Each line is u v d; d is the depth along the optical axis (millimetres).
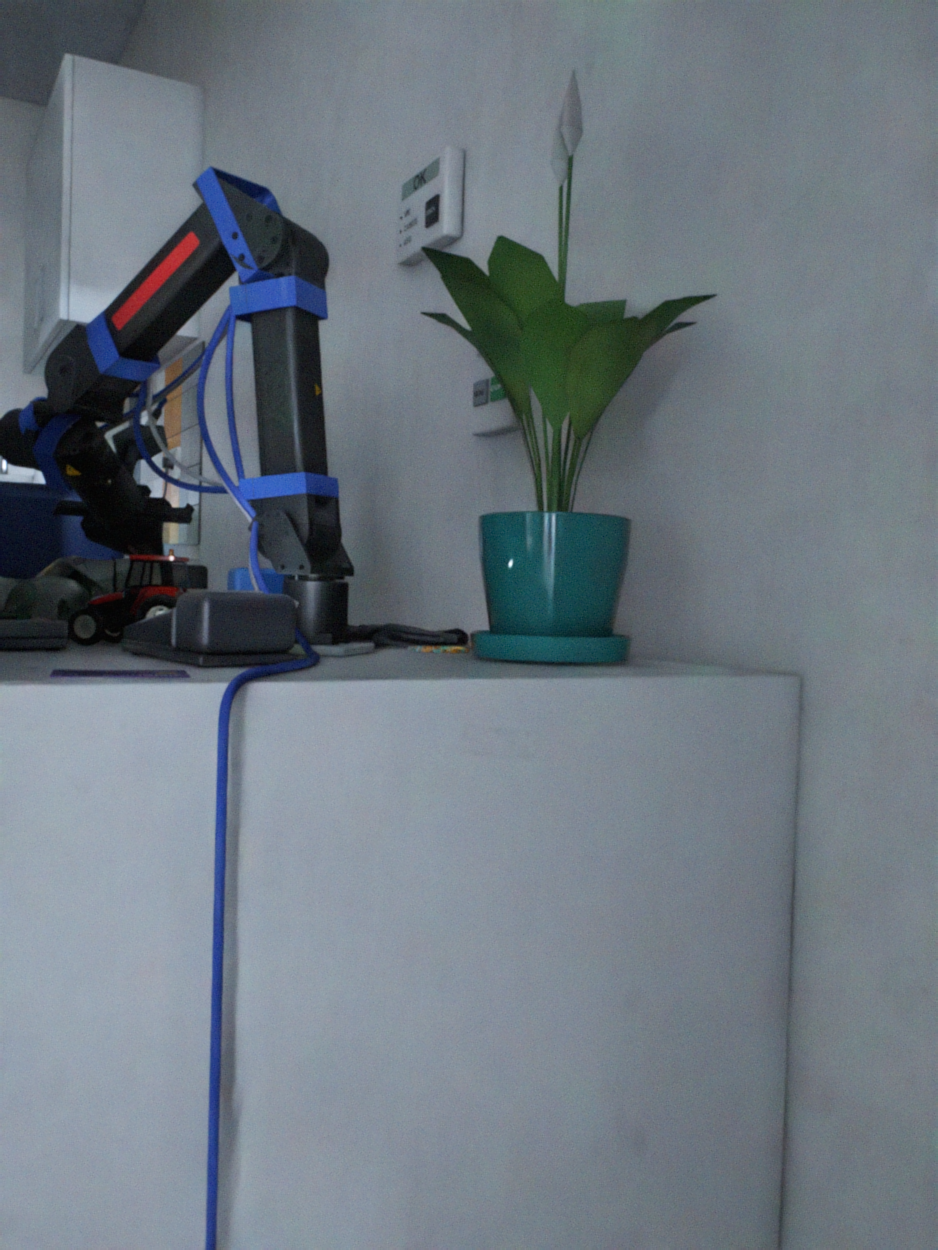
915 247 810
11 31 3523
